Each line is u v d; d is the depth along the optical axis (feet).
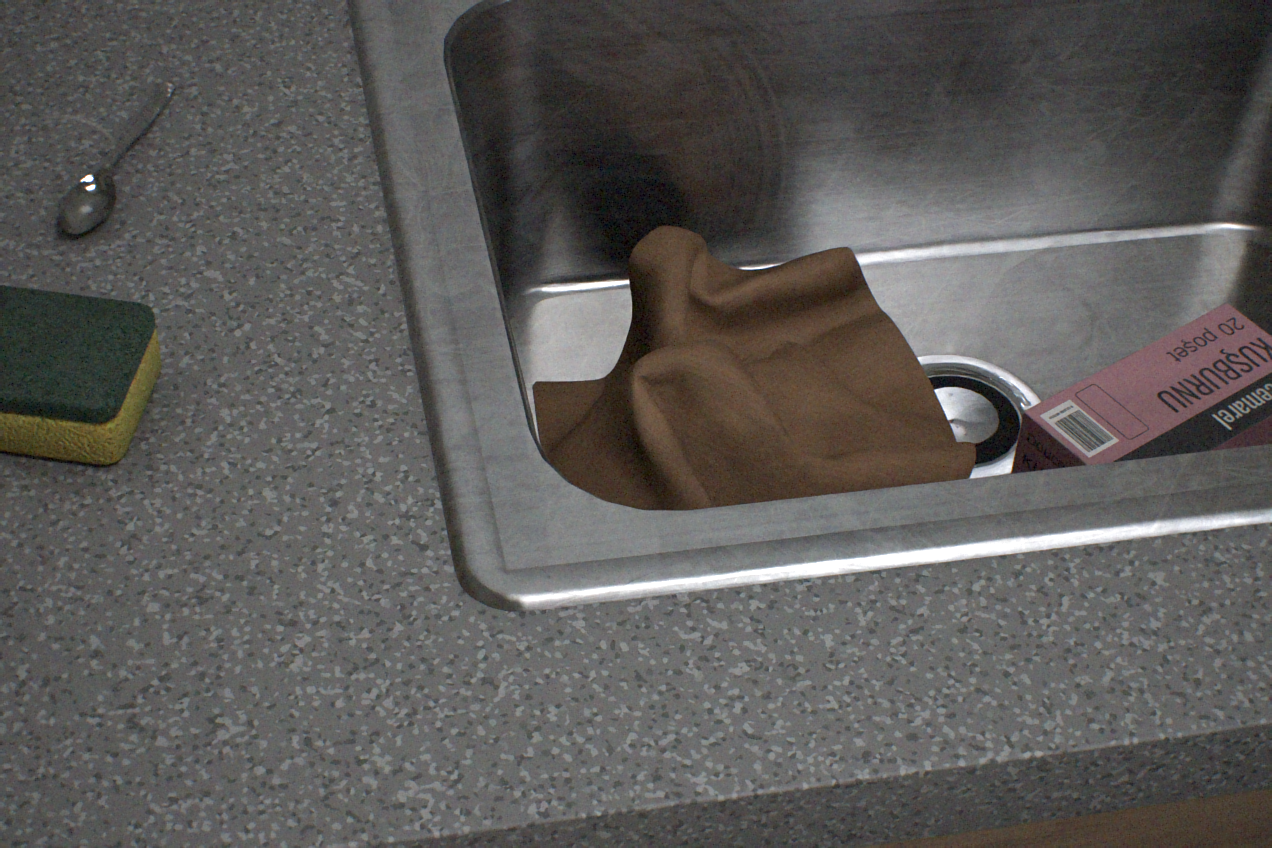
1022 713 2.727
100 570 2.819
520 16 3.698
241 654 2.739
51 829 2.556
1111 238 4.201
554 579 2.823
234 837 2.560
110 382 2.896
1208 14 3.951
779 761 2.665
